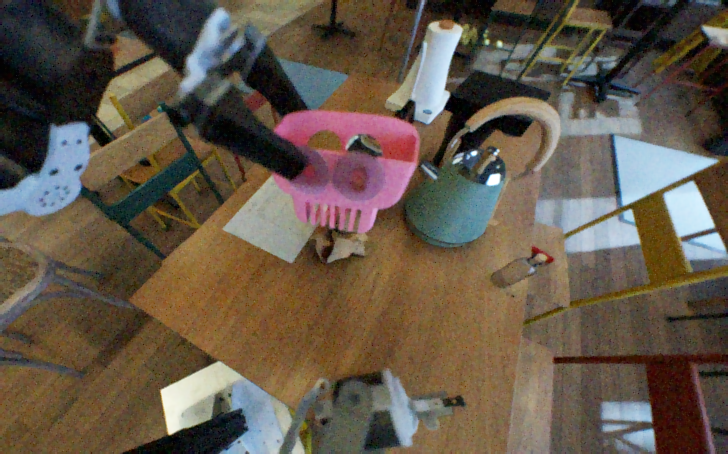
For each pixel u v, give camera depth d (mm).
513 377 391
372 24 3164
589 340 1149
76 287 917
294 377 392
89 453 938
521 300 457
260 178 625
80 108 187
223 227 545
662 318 1202
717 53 2252
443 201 452
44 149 191
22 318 1206
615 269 1341
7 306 749
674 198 1599
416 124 744
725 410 1007
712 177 582
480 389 383
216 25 150
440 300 457
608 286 1289
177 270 490
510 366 400
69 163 216
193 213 1547
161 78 767
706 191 582
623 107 2164
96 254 1393
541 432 593
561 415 999
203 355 1117
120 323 1192
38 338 1157
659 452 433
